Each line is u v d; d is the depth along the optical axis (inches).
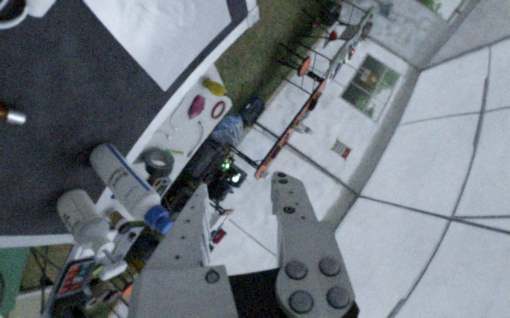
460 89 85.22
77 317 28.93
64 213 9.78
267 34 89.81
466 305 35.88
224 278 2.24
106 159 10.61
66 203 9.99
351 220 115.01
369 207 108.63
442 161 78.26
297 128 112.26
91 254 30.87
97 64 8.19
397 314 55.23
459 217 52.88
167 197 104.06
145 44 9.79
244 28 16.06
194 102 32.88
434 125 94.08
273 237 122.83
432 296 48.43
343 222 120.24
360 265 86.79
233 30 15.18
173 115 30.92
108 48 8.17
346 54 114.23
